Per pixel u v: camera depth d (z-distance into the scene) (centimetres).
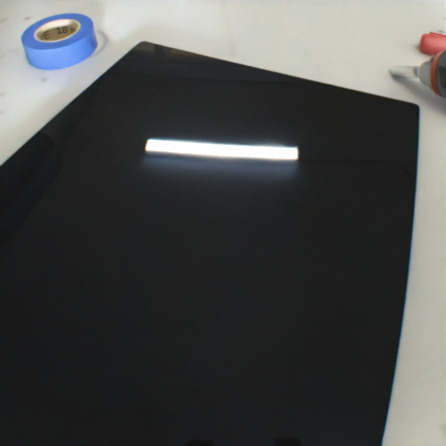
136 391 10.2
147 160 19.2
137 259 14.5
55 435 8.7
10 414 9.0
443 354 11.7
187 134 20.9
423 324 12.8
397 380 11.1
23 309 12.2
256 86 24.6
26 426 8.8
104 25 32.7
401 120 21.9
